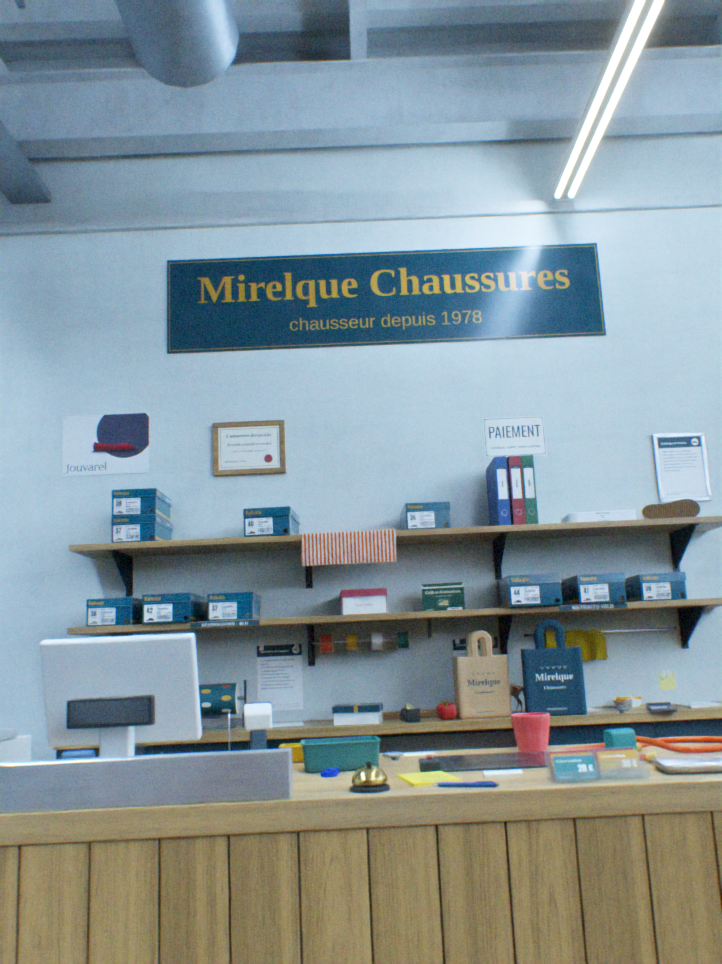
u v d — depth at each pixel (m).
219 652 4.059
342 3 4.280
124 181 4.513
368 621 3.918
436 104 4.431
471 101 4.434
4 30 4.335
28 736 2.156
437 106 4.428
